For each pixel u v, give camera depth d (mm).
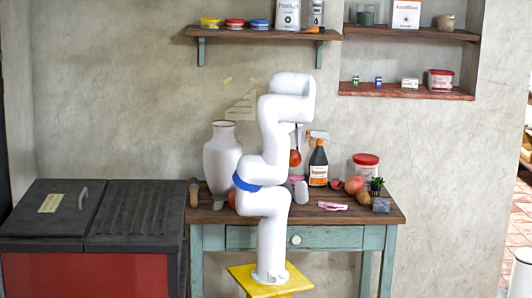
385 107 2889
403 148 2963
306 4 2695
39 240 1716
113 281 1771
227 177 2591
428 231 3118
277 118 2070
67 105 2695
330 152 2923
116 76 2684
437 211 3089
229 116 2810
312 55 2770
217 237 2554
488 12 2805
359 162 2801
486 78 2904
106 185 2133
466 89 3030
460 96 2907
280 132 2045
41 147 2737
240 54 2727
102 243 1726
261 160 2088
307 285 2234
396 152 2964
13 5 2317
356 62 3029
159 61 2690
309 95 2081
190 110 2777
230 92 2775
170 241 1763
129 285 1781
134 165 2821
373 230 2633
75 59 2636
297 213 2578
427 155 2989
